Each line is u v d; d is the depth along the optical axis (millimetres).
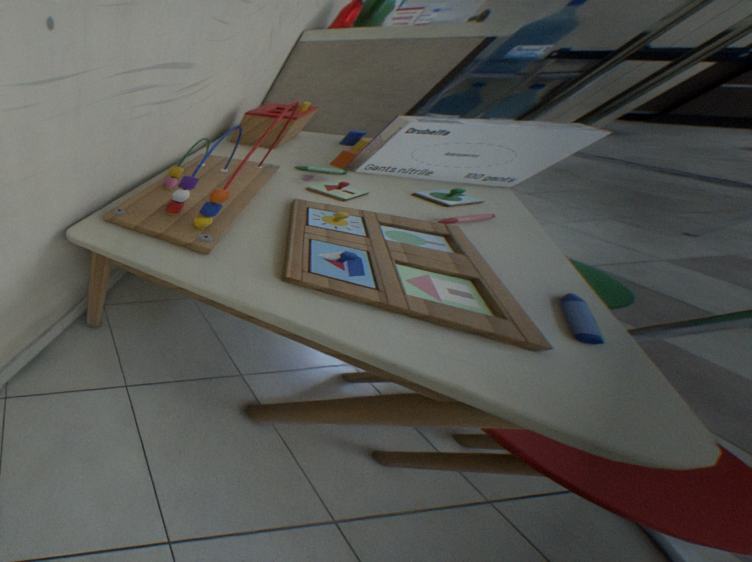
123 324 757
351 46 735
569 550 408
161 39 306
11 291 400
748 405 559
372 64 737
